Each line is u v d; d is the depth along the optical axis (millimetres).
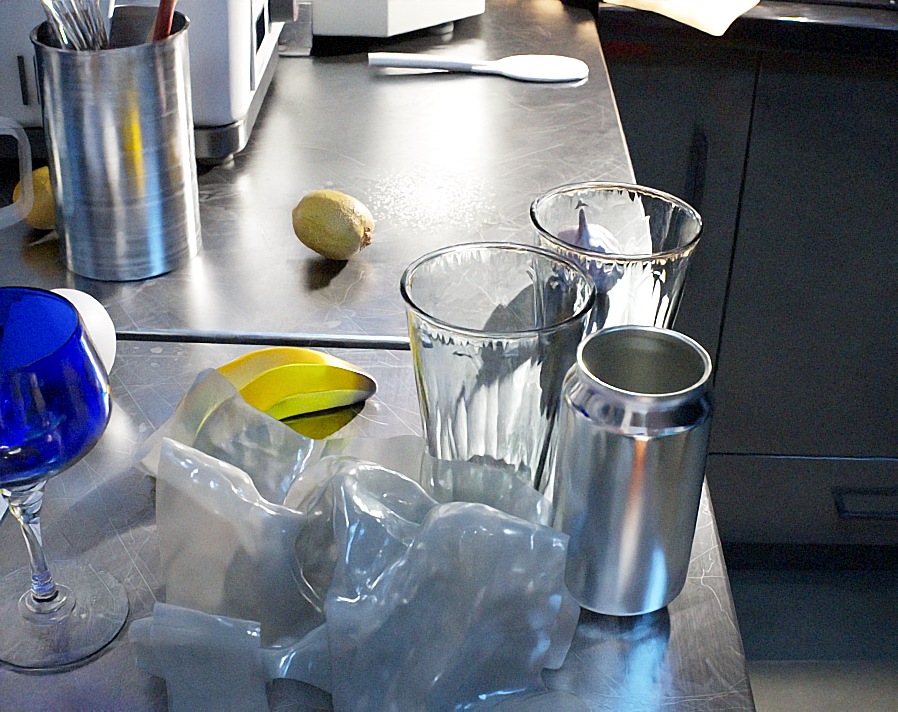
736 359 1647
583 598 563
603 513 535
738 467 1738
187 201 836
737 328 1622
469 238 897
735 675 542
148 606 571
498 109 1118
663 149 1497
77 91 762
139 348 761
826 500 1764
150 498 638
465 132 1069
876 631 1800
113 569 591
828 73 1438
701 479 542
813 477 1744
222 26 924
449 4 1282
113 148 781
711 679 540
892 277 1576
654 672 544
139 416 700
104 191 796
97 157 784
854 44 1383
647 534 537
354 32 1240
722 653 554
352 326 789
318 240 842
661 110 1471
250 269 850
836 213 1532
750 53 1430
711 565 605
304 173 988
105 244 816
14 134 969
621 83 1456
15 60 931
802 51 1390
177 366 745
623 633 564
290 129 1067
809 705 1676
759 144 1489
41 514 624
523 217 929
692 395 516
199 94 948
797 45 1387
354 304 813
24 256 861
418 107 1117
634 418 510
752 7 1403
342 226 837
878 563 1908
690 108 1469
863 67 1432
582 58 1248
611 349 563
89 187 796
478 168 1004
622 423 511
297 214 849
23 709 513
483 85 1171
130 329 781
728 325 1620
